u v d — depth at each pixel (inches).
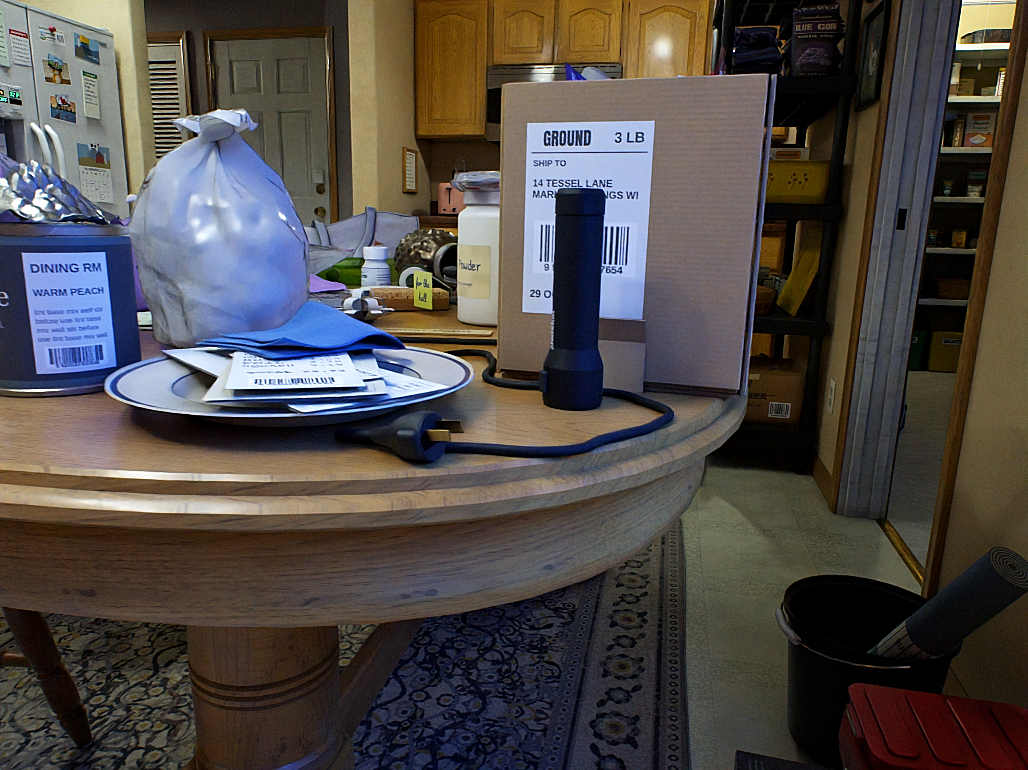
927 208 82.86
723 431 21.32
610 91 21.76
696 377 22.69
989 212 52.40
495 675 57.73
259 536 16.41
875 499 90.55
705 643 63.36
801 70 96.91
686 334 22.52
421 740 50.36
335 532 16.54
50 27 125.43
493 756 49.02
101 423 18.57
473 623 65.09
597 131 22.10
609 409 21.10
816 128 124.65
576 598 69.81
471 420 19.62
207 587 16.68
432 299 42.31
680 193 21.73
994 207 52.18
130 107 143.92
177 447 16.81
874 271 85.43
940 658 44.87
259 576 16.63
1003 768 36.07
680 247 22.05
